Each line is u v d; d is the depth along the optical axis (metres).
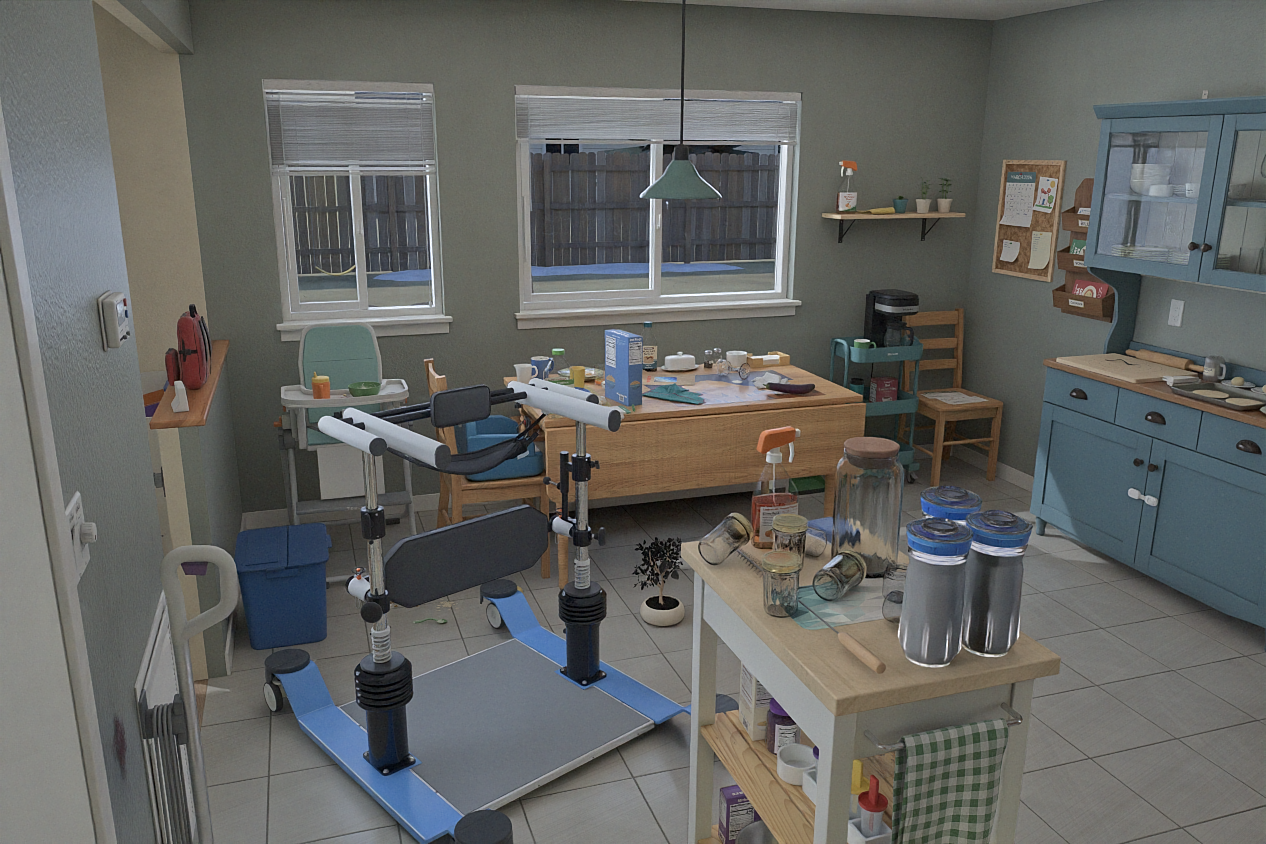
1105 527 4.287
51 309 1.445
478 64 4.556
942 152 5.432
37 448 1.287
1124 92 4.538
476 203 4.712
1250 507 3.612
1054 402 4.508
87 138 1.809
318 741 2.973
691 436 4.010
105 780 1.471
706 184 4.119
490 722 3.061
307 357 4.351
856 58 5.133
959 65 5.330
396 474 4.924
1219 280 3.772
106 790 1.472
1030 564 4.394
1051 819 2.715
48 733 1.378
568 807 2.754
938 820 1.710
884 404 5.242
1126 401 4.111
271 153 4.390
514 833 2.648
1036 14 5.024
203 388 3.590
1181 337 4.349
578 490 3.153
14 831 1.398
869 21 5.104
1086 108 4.760
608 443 3.902
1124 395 4.118
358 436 2.610
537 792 2.819
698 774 2.338
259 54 4.264
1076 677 3.449
